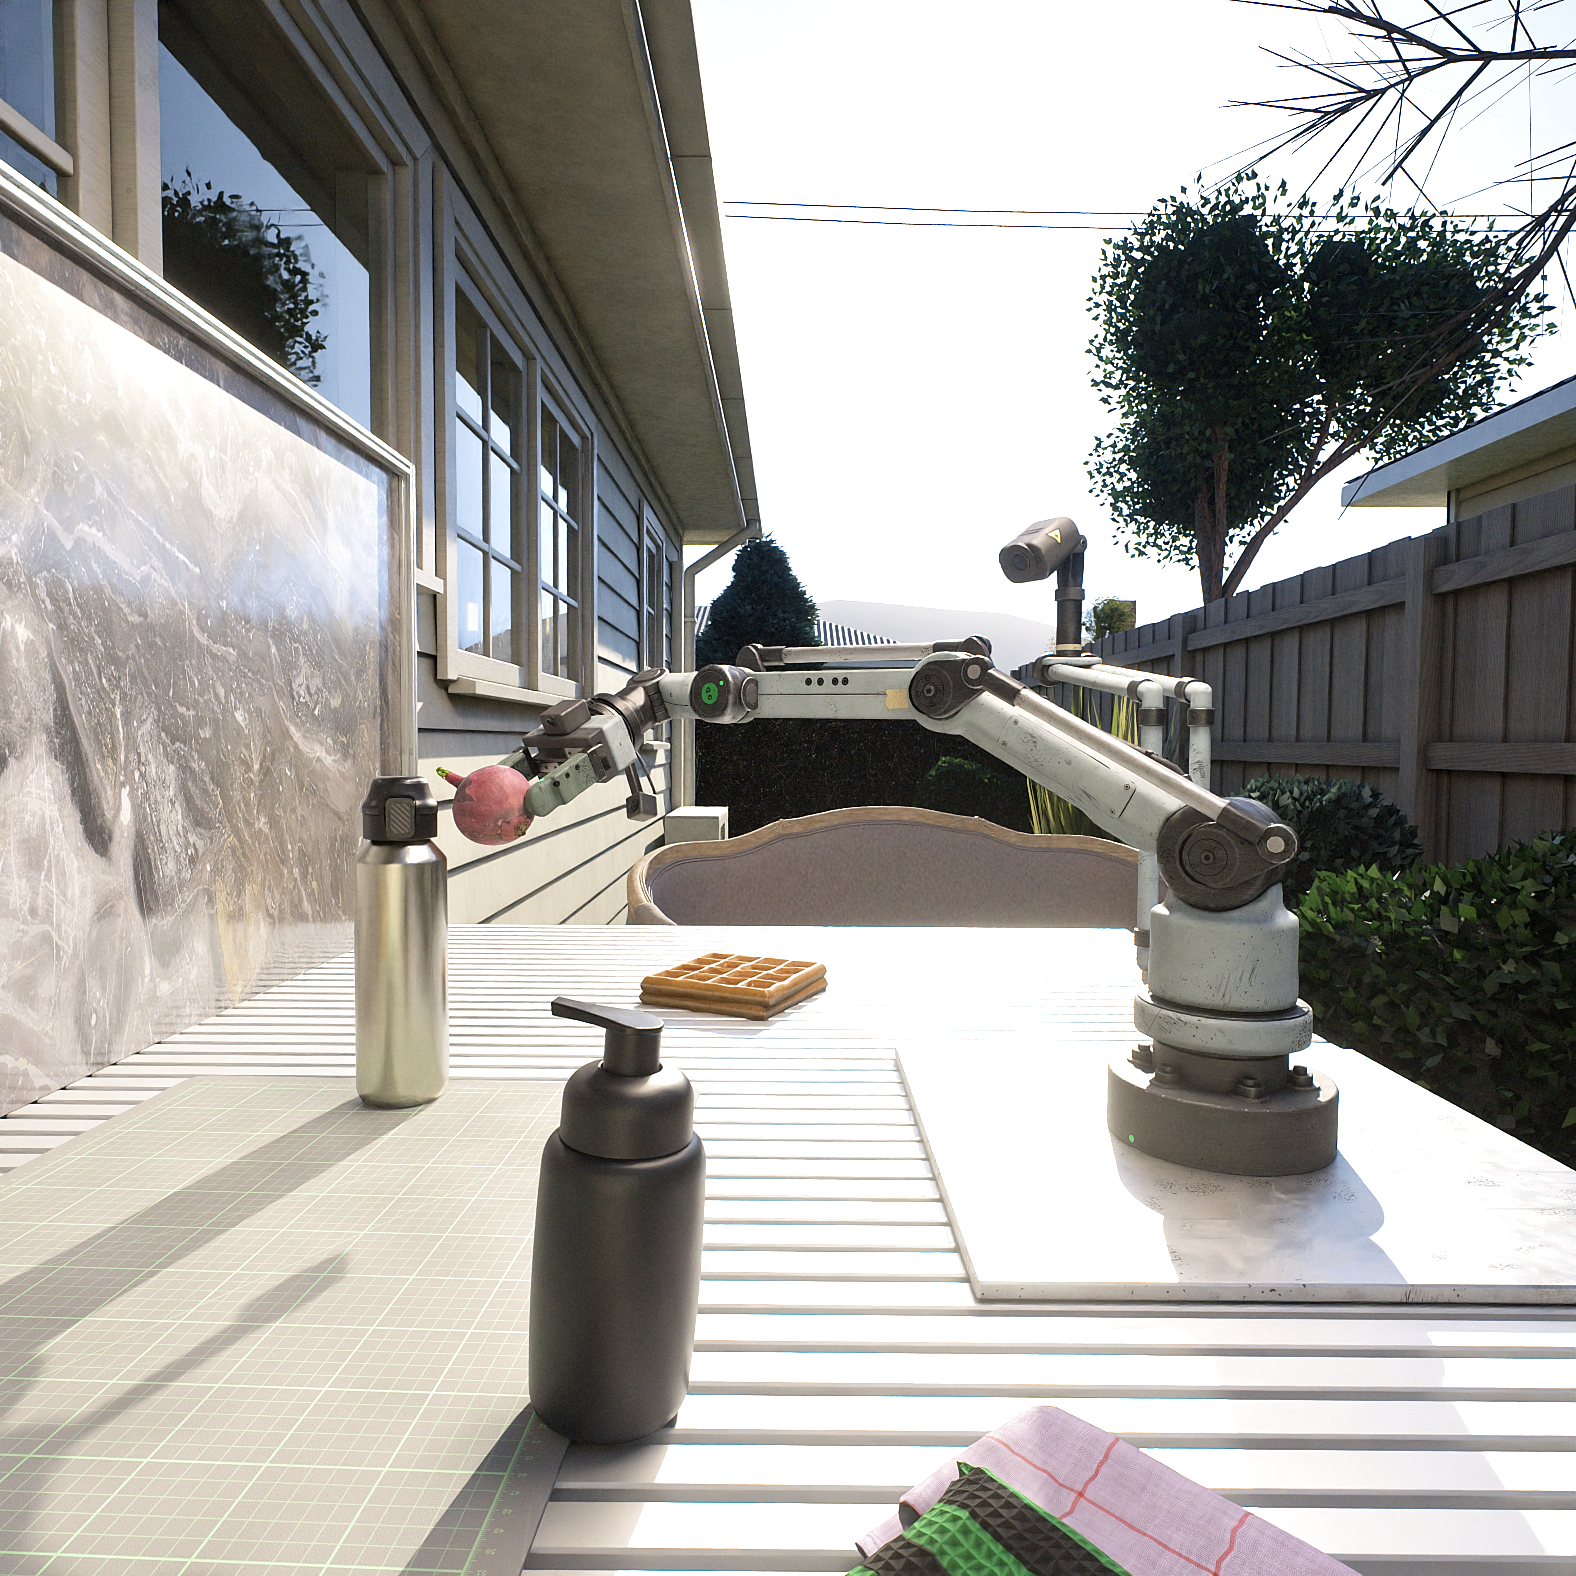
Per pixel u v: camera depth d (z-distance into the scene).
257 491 1.212
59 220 0.853
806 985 1.213
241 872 1.182
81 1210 0.655
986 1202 0.654
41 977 0.866
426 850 0.847
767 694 1.016
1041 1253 0.589
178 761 1.058
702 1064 0.968
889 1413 0.466
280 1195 0.679
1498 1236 0.614
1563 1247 0.601
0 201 0.813
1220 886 0.722
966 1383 0.489
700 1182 0.455
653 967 1.381
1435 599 3.601
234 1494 0.410
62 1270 0.581
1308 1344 0.522
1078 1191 0.671
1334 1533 0.397
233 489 1.159
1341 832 3.115
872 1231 0.639
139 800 0.995
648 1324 0.436
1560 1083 1.717
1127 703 7.018
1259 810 0.749
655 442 4.870
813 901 2.756
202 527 1.099
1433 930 1.960
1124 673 1.084
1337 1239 0.609
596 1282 0.430
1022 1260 0.581
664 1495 0.420
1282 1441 0.453
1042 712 0.778
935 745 9.656
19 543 0.838
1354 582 4.174
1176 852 0.746
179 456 1.056
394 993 0.831
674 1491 0.420
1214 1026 0.716
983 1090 0.866
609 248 2.954
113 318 0.952
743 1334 0.527
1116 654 7.077
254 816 1.210
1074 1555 0.333
